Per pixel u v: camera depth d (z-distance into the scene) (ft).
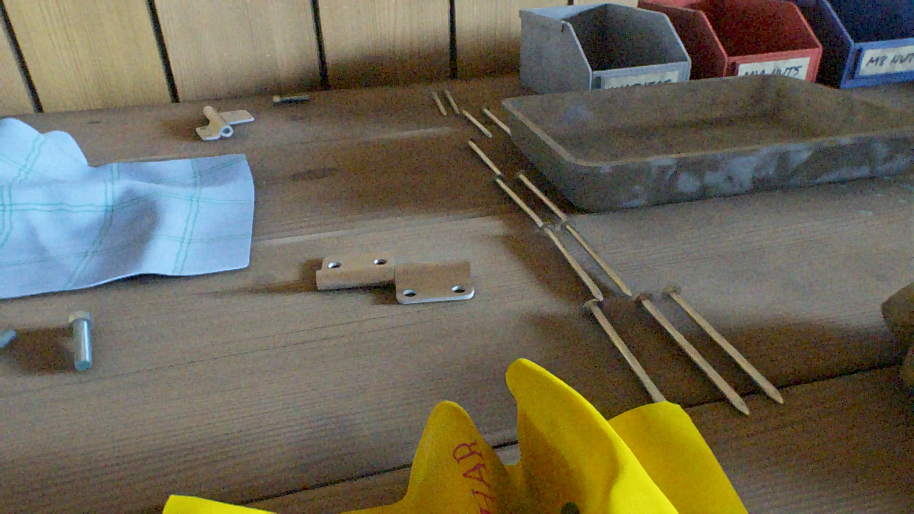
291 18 2.167
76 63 2.076
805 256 1.086
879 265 1.052
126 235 1.208
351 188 1.432
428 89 2.244
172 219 1.230
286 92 2.272
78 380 0.852
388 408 0.781
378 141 1.733
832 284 1.004
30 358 0.900
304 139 1.768
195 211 1.283
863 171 1.344
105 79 2.117
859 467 0.681
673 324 0.920
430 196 1.376
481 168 1.520
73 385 0.843
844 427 0.732
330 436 0.742
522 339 0.899
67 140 1.495
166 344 0.918
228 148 1.716
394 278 1.029
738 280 1.023
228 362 0.874
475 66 2.400
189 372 0.858
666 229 1.195
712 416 0.752
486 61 2.402
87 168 1.464
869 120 1.480
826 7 2.046
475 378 0.826
